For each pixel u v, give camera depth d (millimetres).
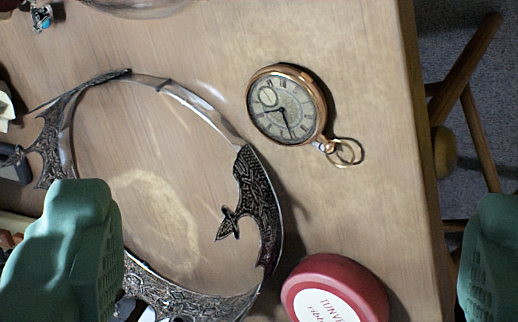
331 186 299
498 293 104
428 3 951
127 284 418
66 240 124
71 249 120
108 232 131
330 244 319
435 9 950
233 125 317
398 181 274
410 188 272
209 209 364
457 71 805
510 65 926
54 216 130
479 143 844
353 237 307
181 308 401
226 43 292
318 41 262
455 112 1016
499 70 939
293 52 272
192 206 372
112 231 135
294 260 342
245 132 314
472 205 1085
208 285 405
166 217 394
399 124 259
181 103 332
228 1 279
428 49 989
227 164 335
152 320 432
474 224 130
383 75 252
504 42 914
